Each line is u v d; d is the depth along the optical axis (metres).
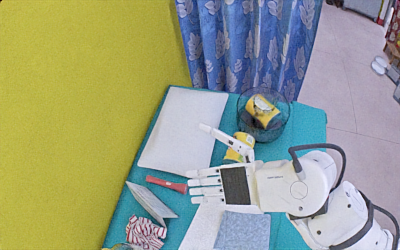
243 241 0.556
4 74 0.235
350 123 1.764
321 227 0.246
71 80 0.423
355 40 2.492
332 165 0.284
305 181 0.250
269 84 1.121
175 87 0.886
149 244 0.586
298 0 0.679
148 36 0.711
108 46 0.523
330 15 2.910
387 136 1.611
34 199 0.339
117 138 0.660
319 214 0.247
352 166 1.535
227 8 0.722
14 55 0.247
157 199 0.646
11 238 0.247
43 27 0.296
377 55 2.293
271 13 0.789
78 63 0.432
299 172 0.247
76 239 0.480
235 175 0.380
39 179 0.357
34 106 0.329
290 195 0.265
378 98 1.878
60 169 0.426
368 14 2.840
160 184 0.684
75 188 0.484
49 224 0.380
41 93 0.342
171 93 0.836
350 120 1.781
